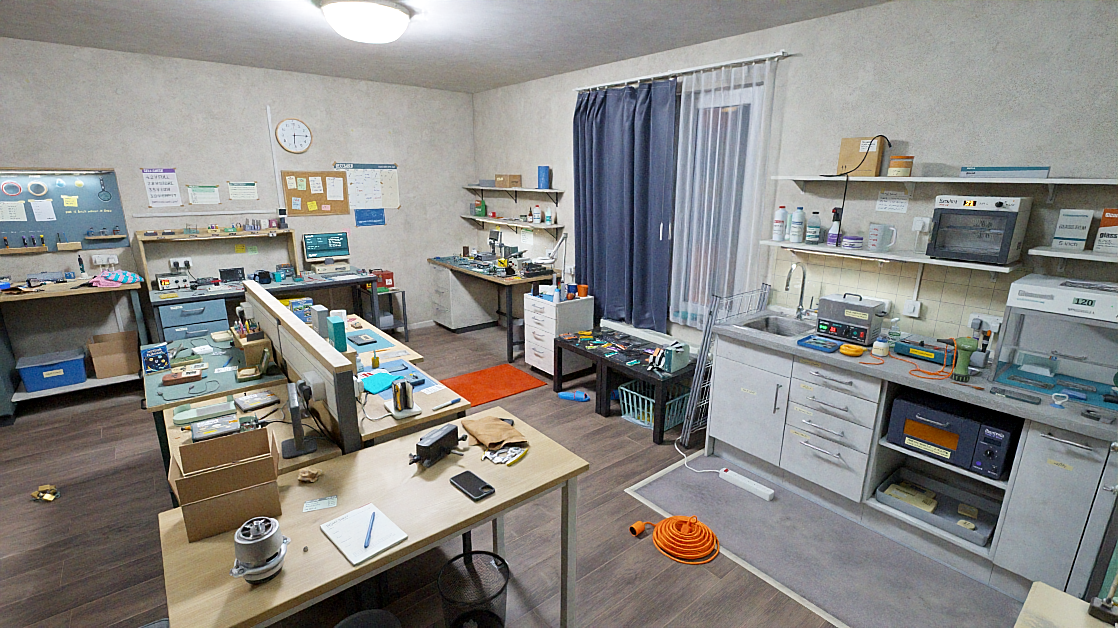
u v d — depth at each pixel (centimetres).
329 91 478.8
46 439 335.2
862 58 272.7
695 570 229.7
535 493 163.4
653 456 322.5
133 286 371.4
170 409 211.3
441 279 557.9
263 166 457.9
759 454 292.8
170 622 113.0
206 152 430.0
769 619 204.7
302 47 367.6
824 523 261.8
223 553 133.5
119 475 296.5
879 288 283.4
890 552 242.0
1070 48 213.8
